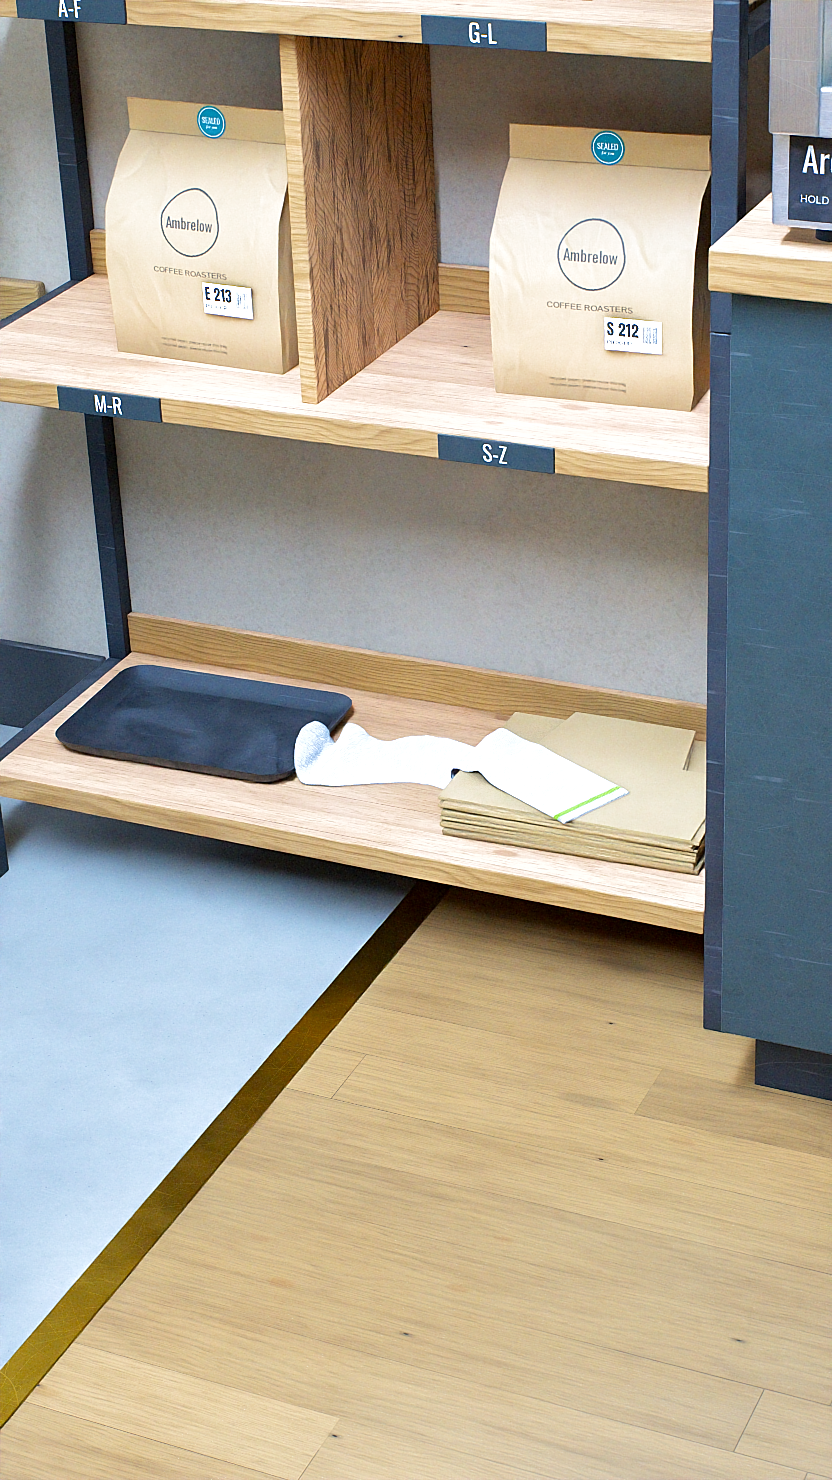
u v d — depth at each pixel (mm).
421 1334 2357
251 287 2704
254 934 2959
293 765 2999
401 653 3137
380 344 2769
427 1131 2623
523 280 2599
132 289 2773
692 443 2525
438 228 2871
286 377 2730
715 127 2324
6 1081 2727
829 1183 2523
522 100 2766
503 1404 2273
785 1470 2188
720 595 2527
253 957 2917
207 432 3113
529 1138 2606
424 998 2832
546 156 2597
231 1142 2614
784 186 2168
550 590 3014
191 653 3246
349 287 2679
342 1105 2667
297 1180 2561
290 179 2556
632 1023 2774
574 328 2599
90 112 2987
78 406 2737
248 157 2696
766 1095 2652
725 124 2319
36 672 3367
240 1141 2620
